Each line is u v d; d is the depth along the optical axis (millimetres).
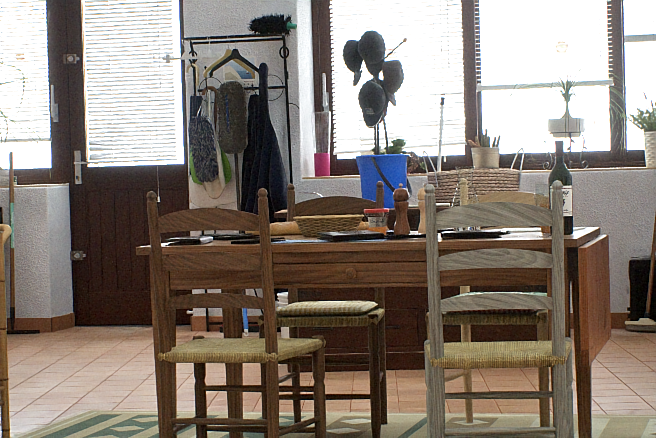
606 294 5771
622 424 6278
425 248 5184
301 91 10405
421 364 8204
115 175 11042
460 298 4671
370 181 8375
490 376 7854
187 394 7533
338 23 10619
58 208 10943
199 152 10312
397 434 6199
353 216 5766
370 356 6065
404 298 8211
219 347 5197
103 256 11092
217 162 10336
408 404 7003
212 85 10486
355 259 5276
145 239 11019
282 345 5142
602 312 5593
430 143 10499
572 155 10395
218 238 5743
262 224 4915
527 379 7703
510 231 5709
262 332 6130
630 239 9914
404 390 7448
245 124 10351
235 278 5371
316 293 8217
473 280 5191
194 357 5034
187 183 10926
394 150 10288
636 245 9907
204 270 5394
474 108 10479
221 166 10346
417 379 7824
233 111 10369
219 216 4941
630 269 9804
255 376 8122
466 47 10478
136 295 11036
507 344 4986
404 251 5239
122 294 11059
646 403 6827
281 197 10045
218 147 10323
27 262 10818
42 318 10797
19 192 10815
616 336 9489
